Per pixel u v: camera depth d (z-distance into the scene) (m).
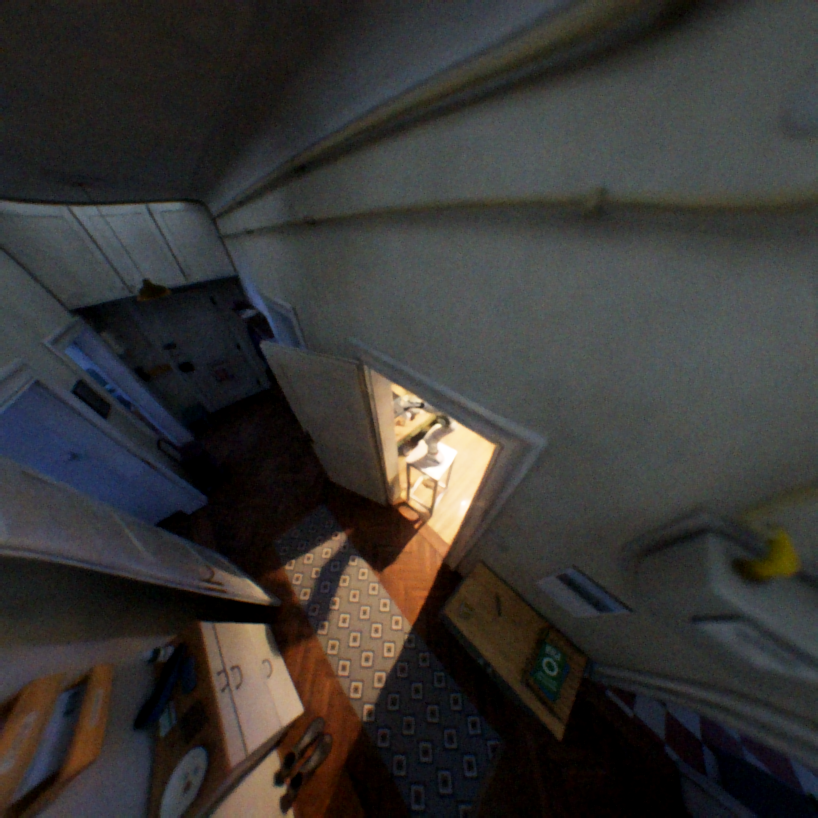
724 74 0.214
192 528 2.423
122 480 1.988
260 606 1.906
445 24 0.337
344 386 1.431
